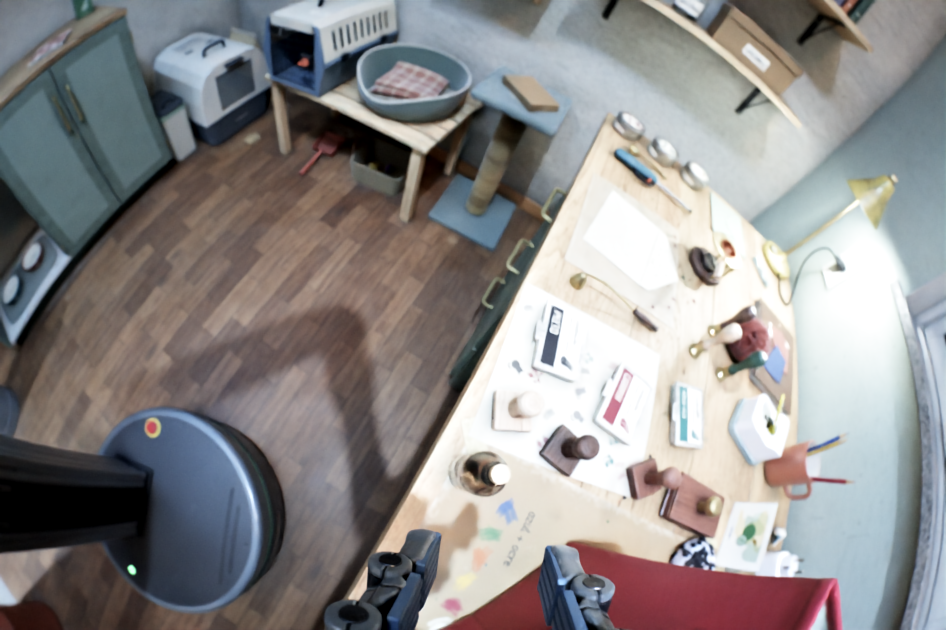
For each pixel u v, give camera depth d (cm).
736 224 70.1
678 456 40.4
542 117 90.1
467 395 36.6
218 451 64.7
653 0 54.8
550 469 35.6
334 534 85.4
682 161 101.5
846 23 28.8
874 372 37.4
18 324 60.6
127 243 97.5
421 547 11.0
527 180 141.9
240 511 61.0
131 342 86.3
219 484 61.8
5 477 15.2
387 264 125.3
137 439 58.2
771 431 40.7
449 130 106.1
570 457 34.9
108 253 93.2
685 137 94.4
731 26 50.2
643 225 56.8
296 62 102.2
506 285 94.6
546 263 46.9
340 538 85.4
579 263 48.5
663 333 48.1
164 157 104.3
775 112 69.9
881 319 39.1
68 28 38.0
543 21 86.2
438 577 28.1
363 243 126.1
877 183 32.0
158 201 108.0
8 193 52.0
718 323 53.2
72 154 60.7
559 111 94.6
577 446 31.3
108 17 42.9
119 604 49.3
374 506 92.1
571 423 38.3
